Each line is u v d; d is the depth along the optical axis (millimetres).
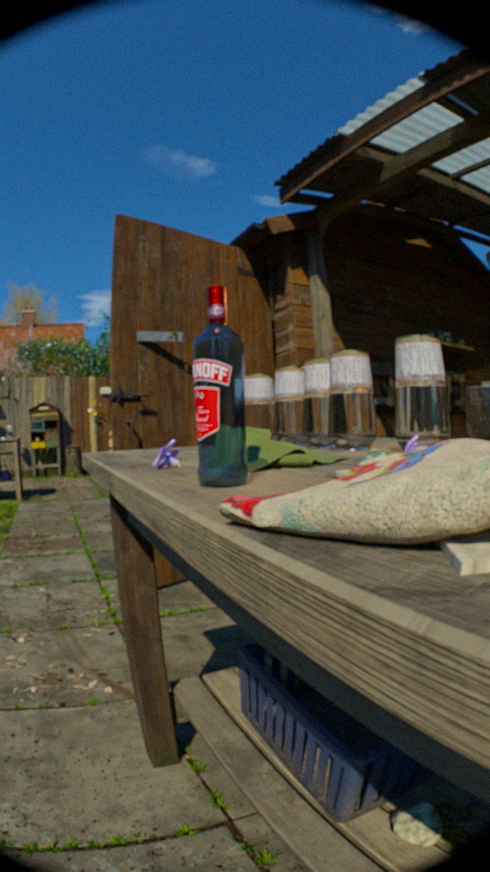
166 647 1514
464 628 78
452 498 124
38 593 2008
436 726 76
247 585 171
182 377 2218
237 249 2483
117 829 577
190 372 2254
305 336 2536
